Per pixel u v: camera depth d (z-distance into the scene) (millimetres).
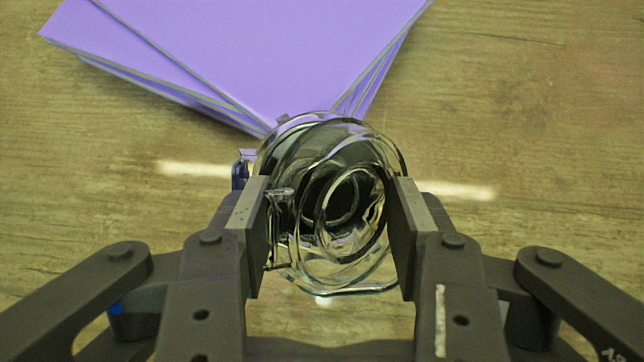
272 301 247
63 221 271
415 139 280
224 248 87
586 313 68
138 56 270
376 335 237
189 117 294
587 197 260
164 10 270
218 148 284
